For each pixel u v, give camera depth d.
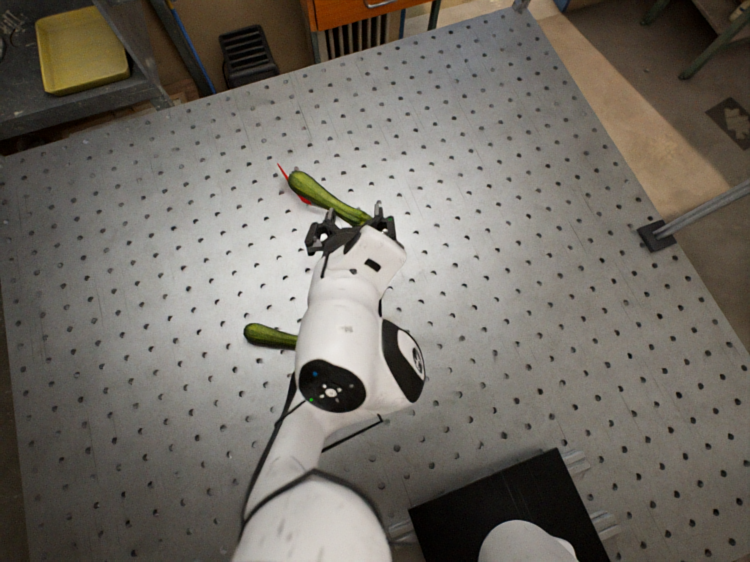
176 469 0.704
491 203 0.849
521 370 0.749
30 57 0.971
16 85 0.947
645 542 0.667
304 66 1.881
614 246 0.819
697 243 1.736
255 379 0.748
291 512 0.248
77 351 0.765
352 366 0.350
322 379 0.353
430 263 0.812
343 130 0.905
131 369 0.755
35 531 0.678
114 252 0.823
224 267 0.812
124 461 0.709
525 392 0.738
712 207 0.677
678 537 0.669
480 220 0.838
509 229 0.832
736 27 1.703
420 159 0.882
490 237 0.827
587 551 0.632
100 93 0.914
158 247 0.826
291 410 0.427
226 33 1.418
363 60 0.962
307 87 0.940
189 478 0.700
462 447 0.711
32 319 0.784
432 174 0.871
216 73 1.757
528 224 0.835
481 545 0.636
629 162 1.854
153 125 0.912
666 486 0.691
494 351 0.772
